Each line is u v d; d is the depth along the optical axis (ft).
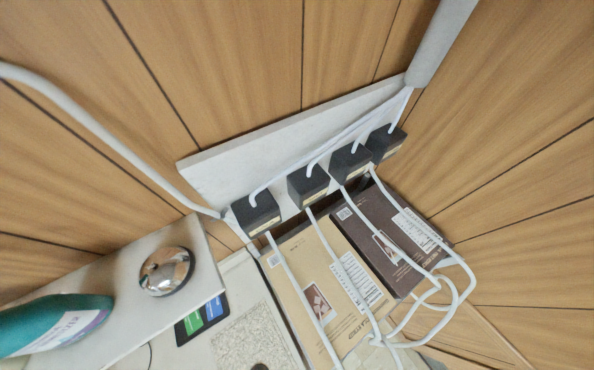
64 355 0.847
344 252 1.718
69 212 0.810
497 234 1.492
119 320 0.922
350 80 1.206
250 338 1.982
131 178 0.856
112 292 0.992
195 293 0.988
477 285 1.871
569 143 0.984
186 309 0.947
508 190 1.299
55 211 0.775
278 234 2.703
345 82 1.193
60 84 0.535
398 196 2.072
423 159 1.736
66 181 0.719
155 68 0.626
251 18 0.675
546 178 1.115
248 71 0.804
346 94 1.285
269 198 1.220
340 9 0.834
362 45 1.053
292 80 0.961
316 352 1.316
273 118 1.073
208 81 0.745
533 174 1.155
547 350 1.580
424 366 3.963
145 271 0.907
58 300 0.745
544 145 1.062
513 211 1.331
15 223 0.724
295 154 1.231
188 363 1.879
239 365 1.861
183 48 0.630
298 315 1.441
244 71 0.795
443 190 1.710
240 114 0.934
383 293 1.526
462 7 0.890
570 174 1.030
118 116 0.664
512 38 0.984
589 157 0.951
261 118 1.025
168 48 0.609
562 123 0.973
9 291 0.923
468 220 1.641
